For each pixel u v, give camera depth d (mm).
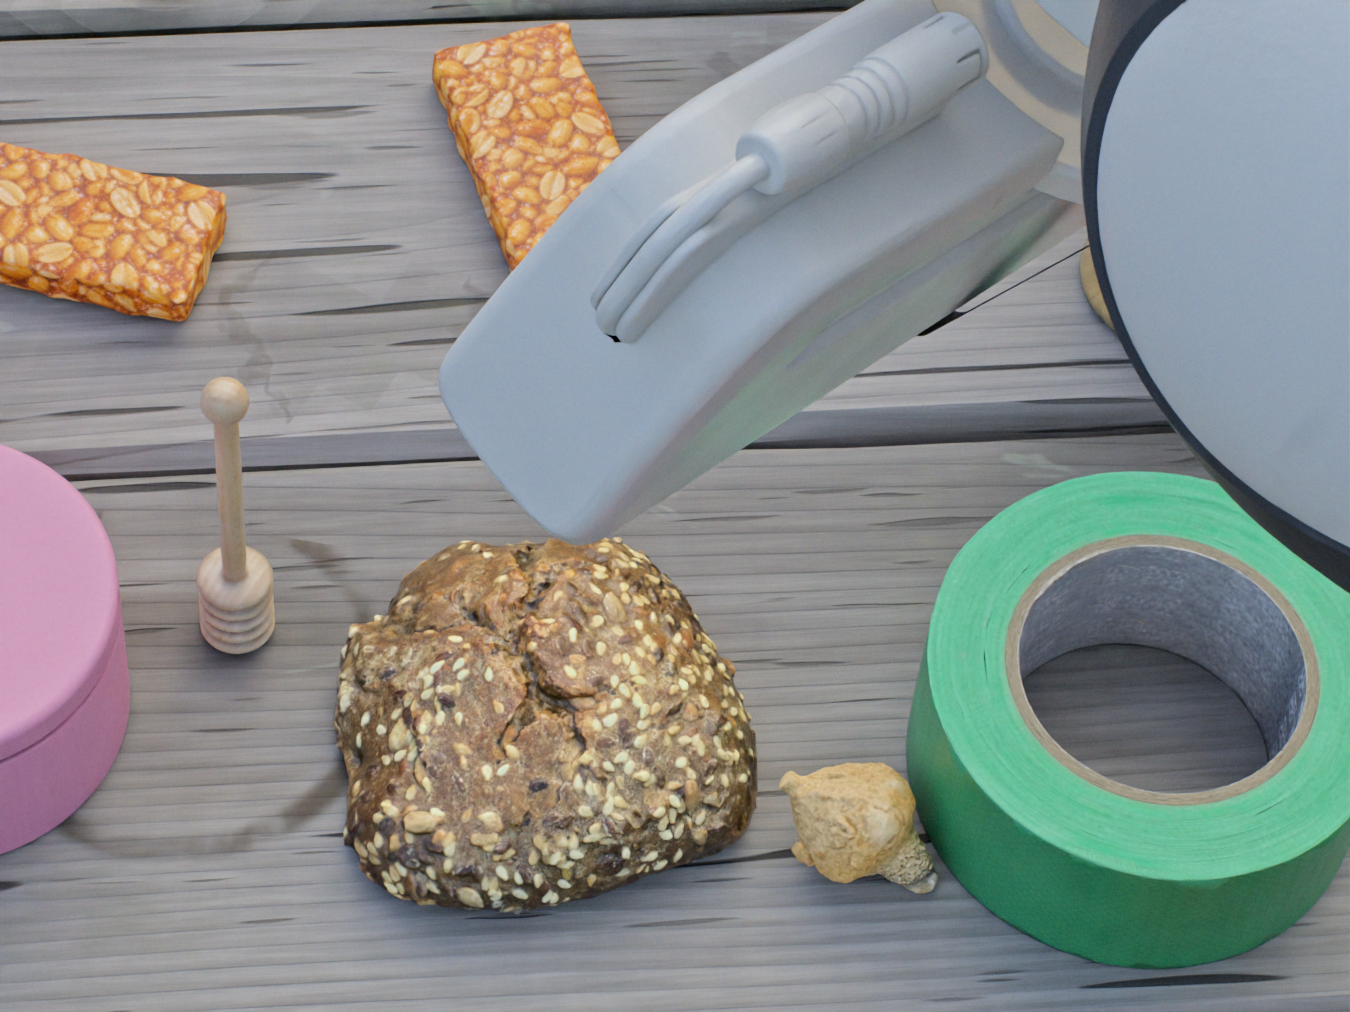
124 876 1007
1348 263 384
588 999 995
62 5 1172
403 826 994
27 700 967
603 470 559
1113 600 1047
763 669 1055
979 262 606
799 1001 999
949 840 1014
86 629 980
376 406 1096
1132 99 403
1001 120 561
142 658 1044
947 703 994
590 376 553
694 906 1013
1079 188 577
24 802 991
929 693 999
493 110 1140
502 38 1157
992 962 1009
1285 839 978
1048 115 578
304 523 1072
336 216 1134
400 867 995
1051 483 1097
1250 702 1055
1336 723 998
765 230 535
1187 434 419
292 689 1042
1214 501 1035
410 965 997
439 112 1158
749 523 1083
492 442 573
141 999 987
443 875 992
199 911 1003
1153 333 411
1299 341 392
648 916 1011
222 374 1100
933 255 569
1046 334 1126
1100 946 1004
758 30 1185
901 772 1040
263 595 1027
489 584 1025
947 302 618
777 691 1052
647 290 528
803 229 536
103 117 1149
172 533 1068
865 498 1090
